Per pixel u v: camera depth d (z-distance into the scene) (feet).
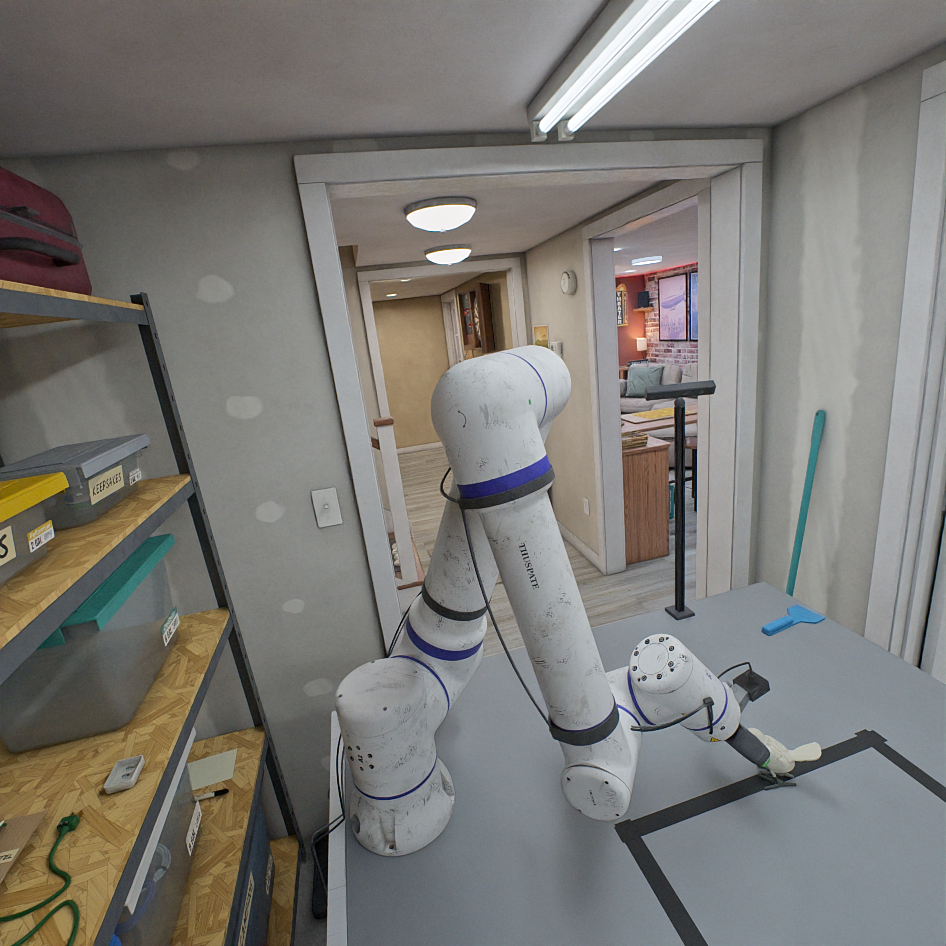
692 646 4.246
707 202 5.953
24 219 2.737
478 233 8.981
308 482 4.702
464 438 2.002
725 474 6.028
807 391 5.154
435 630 3.023
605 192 6.984
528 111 3.862
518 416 2.010
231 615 4.542
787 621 4.322
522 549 2.109
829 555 5.235
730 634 4.335
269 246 4.150
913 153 3.803
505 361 2.120
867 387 4.522
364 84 3.234
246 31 2.530
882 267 4.200
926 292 3.855
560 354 10.963
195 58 2.701
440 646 3.002
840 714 3.367
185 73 2.832
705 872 2.523
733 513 6.031
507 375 2.013
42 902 2.117
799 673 3.785
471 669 3.285
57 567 2.468
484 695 3.975
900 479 4.316
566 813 2.932
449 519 2.770
